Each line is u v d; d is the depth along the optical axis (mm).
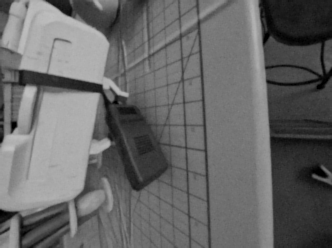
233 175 102
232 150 103
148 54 179
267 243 87
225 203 106
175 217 146
